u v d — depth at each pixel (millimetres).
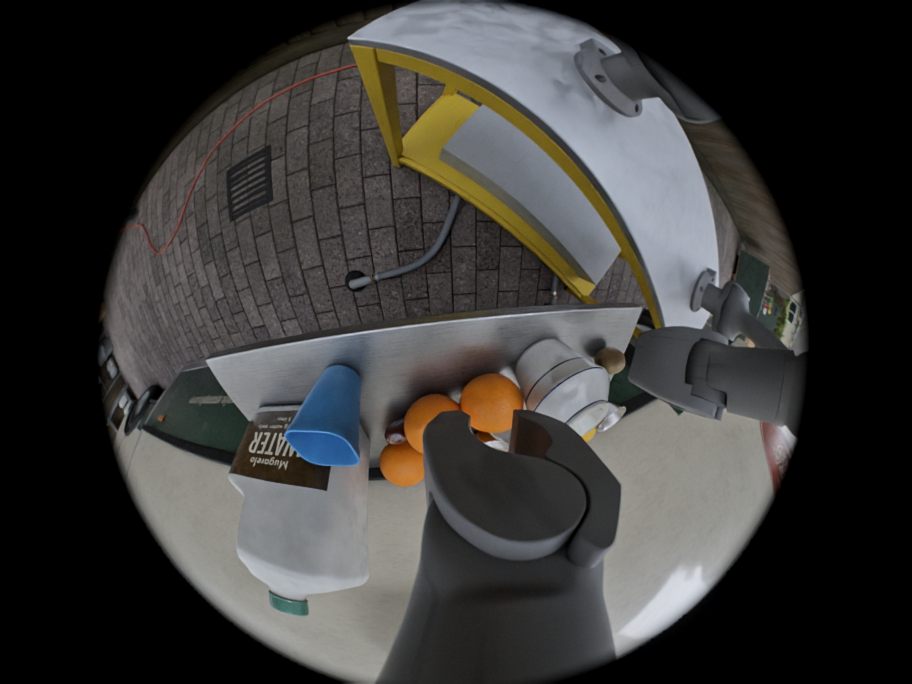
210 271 498
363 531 174
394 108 178
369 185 546
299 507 127
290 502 127
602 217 191
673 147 81
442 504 54
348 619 102
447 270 782
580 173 143
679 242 177
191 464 235
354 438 164
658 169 112
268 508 114
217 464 286
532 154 376
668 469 278
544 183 428
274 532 95
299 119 297
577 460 66
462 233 708
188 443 278
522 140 350
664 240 174
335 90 261
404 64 62
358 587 168
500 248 766
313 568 82
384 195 579
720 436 261
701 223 154
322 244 625
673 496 217
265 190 429
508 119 120
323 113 318
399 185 568
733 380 65
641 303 1064
